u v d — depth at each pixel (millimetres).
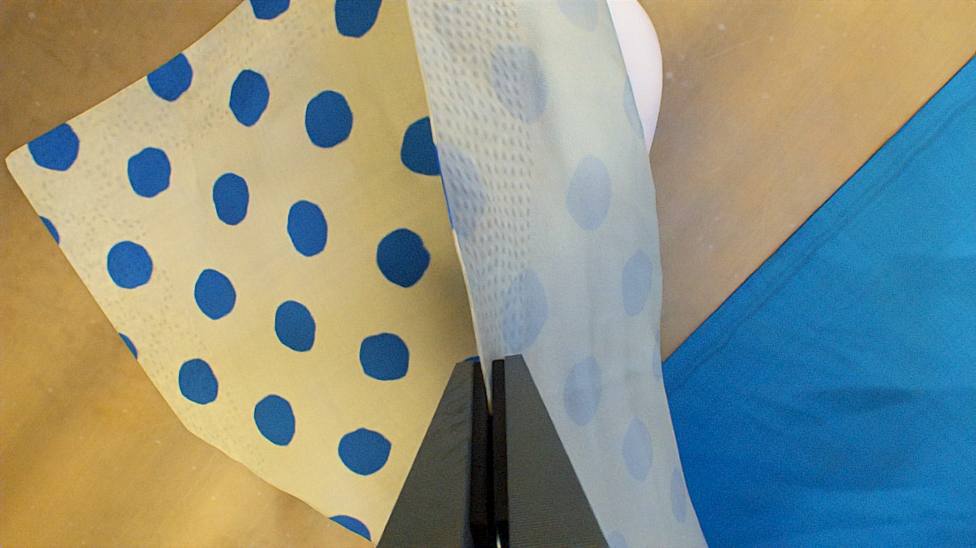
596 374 136
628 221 140
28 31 183
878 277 202
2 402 198
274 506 207
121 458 202
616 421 144
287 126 171
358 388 179
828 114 197
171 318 192
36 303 194
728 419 207
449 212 96
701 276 202
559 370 126
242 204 180
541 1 123
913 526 216
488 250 106
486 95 110
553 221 122
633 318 146
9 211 190
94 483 203
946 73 196
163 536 207
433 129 98
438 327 172
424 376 178
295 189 170
